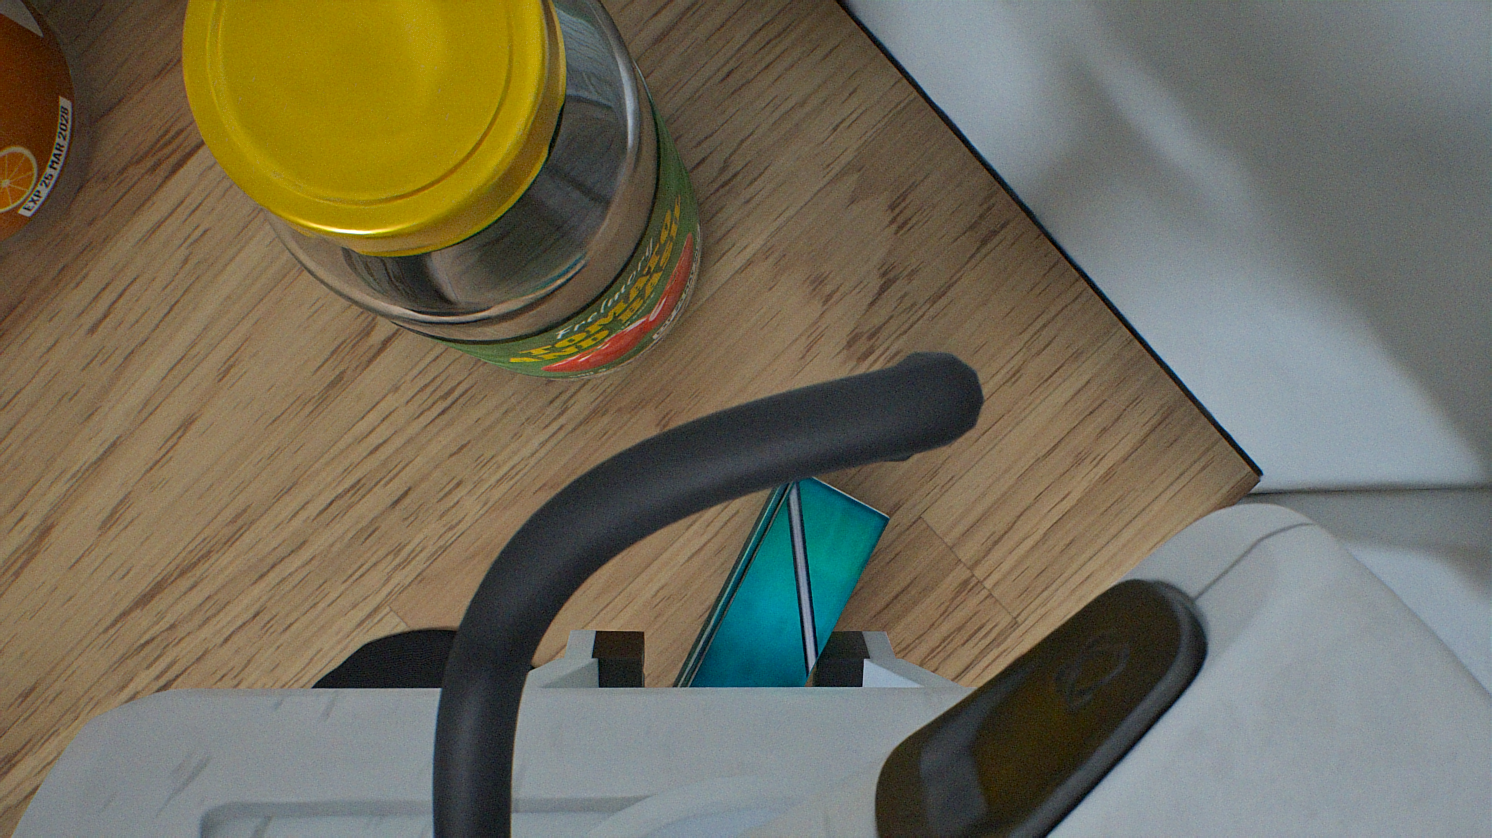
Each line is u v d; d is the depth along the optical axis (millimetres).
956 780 107
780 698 216
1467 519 250
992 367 371
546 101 213
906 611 377
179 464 371
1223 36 207
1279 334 285
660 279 312
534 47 208
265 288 367
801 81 363
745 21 362
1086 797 95
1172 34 220
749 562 261
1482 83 162
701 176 365
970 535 375
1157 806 93
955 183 366
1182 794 94
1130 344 371
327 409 370
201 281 366
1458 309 211
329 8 207
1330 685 96
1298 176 222
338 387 369
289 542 373
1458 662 104
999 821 99
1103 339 371
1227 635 97
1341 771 98
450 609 376
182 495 372
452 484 372
